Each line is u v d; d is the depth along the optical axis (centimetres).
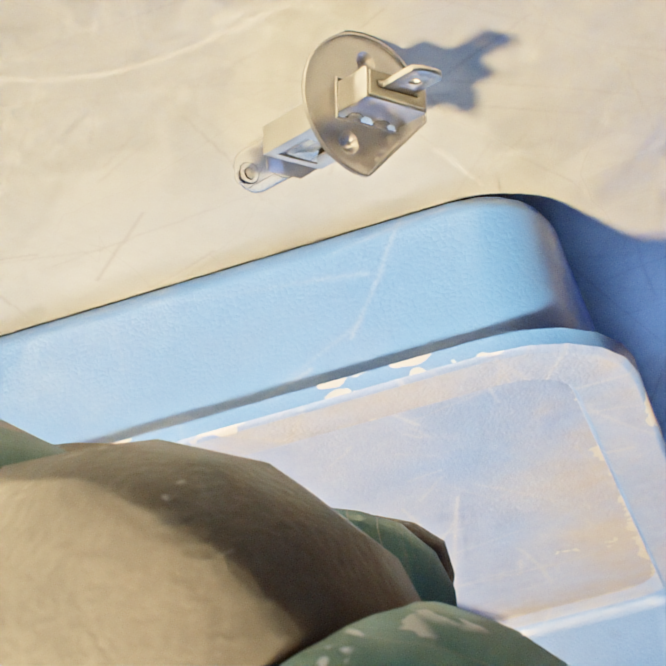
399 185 33.2
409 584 6.2
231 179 32.2
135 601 5.3
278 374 33.0
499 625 5.7
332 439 41.1
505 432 42.2
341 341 32.9
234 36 28.7
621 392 33.0
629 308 38.8
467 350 31.2
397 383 31.4
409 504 45.1
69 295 34.8
